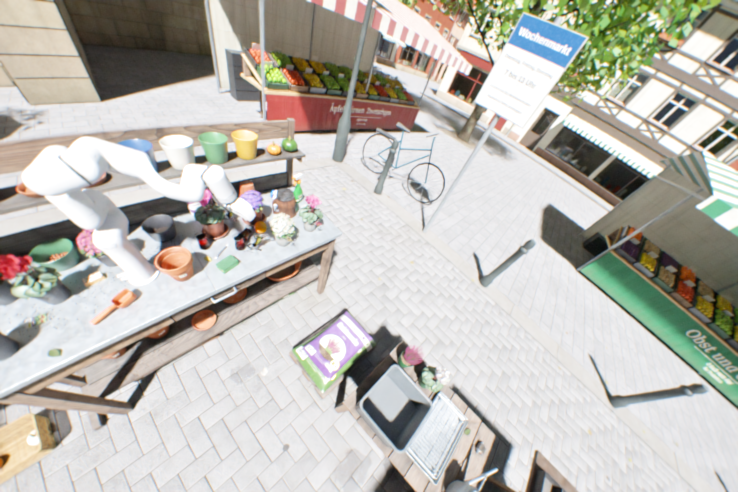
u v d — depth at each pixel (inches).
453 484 39.63
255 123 45.03
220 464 45.01
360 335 63.44
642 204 179.82
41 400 26.22
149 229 39.69
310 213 50.98
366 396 40.17
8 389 20.89
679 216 164.87
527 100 70.58
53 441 36.47
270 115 138.63
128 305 31.73
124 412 43.32
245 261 44.09
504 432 69.73
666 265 138.24
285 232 45.21
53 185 17.57
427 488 39.05
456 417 49.57
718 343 120.06
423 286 102.12
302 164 137.60
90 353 26.97
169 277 36.81
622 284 148.76
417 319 89.33
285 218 44.82
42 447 33.56
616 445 78.28
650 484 71.12
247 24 154.76
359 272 95.48
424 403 44.37
